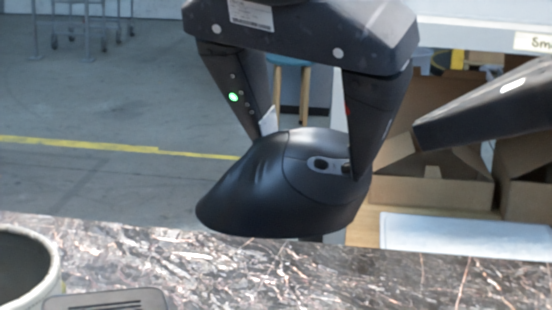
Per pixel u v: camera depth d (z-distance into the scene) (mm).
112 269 864
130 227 976
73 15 8314
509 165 1335
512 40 885
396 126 1481
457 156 1338
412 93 1465
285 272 877
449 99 1461
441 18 931
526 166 1293
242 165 452
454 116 418
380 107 401
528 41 882
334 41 376
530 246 1172
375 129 417
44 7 8319
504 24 915
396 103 401
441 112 431
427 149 440
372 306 809
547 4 921
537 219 1291
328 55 385
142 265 878
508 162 1349
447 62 6208
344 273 880
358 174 455
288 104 4753
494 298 831
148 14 8203
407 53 382
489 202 1347
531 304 819
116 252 906
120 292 461
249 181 445
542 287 858
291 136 455
